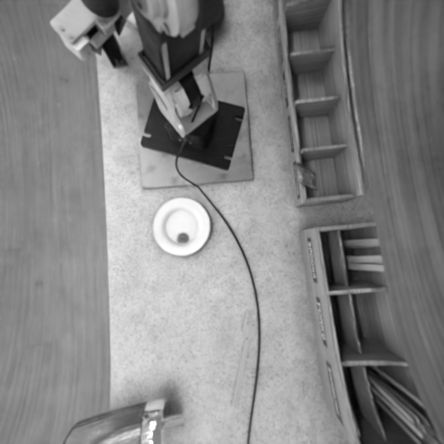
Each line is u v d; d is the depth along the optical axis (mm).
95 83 1501
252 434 457
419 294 201
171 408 461
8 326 1348
